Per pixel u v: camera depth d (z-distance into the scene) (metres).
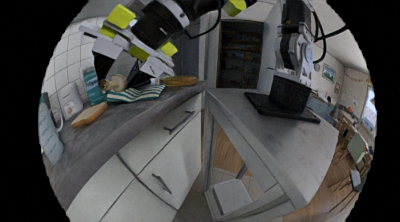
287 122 0.147
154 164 0.276
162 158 0.313
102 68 0.074
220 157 1.164
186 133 0.453
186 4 0.059
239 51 2.426
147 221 0.230
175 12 0.064
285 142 0.103
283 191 0.065
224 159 1.138
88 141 0.082
